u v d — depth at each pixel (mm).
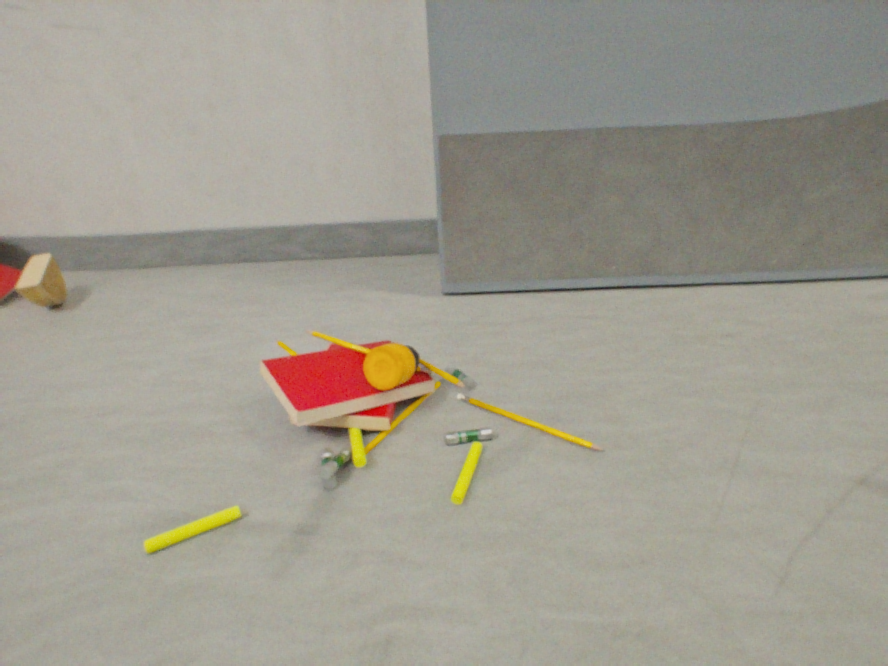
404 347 583
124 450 575
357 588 409
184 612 399
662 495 480
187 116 999
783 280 913
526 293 914
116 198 1071
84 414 642
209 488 516
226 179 1058
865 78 749
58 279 976
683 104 757
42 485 536
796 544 429
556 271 886
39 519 496
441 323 822
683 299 861
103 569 440
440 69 740
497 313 846
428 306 884
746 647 360
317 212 1095
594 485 495
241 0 912
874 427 557
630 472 509
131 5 919
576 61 732
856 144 786
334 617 388
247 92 981
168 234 1098
